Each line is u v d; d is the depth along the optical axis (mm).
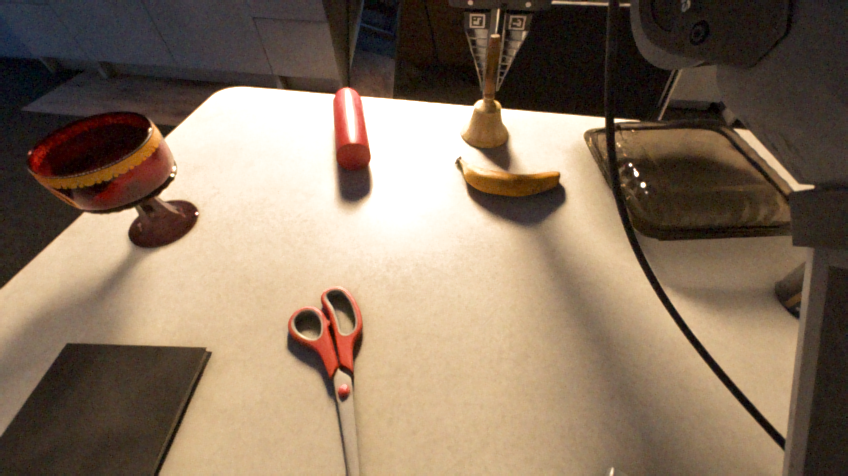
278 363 369
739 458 312
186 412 340
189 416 338
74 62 2313
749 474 305
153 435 316
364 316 402
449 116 657
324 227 487
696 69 1792
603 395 346
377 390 351
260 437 326
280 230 485
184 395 338
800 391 123
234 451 319
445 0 2122
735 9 109
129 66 2263
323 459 315
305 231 483
